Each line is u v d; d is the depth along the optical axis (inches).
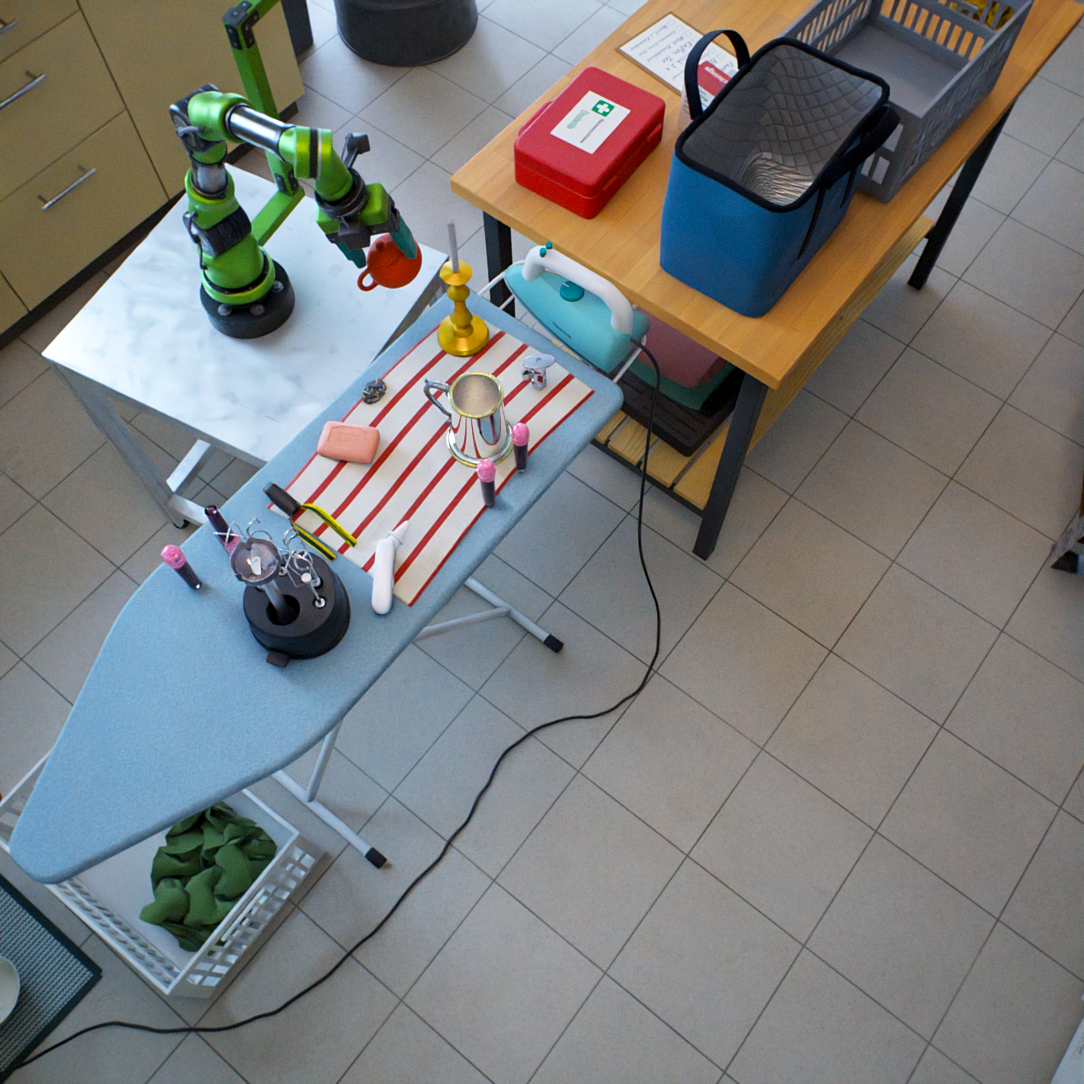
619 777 90.05
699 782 89.93
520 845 87.45
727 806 89.05
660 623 96.36
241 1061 80.14
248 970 82.99
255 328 74.77
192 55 104.44
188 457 97.36
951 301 113.19
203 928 82.88
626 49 80.97
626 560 99.16
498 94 126.43
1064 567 98.93
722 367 92.20
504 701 92.94
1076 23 83.71
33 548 99.11
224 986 82.46
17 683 93.23
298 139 48.76
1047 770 90.68
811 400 107.36
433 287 79.38
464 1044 80.81
